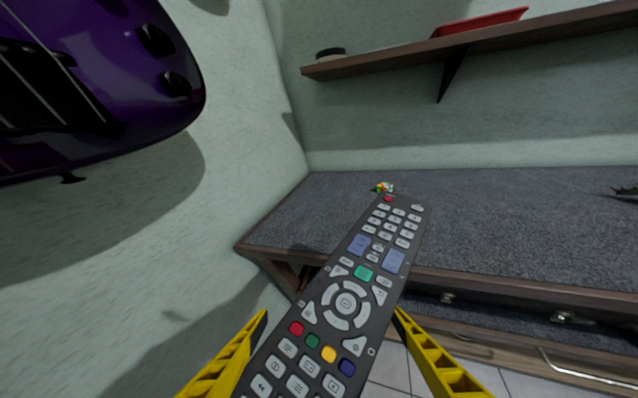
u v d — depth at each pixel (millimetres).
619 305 218
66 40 108
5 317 157
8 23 92
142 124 144
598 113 470
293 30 502
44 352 176
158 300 267
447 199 466
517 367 552
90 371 205
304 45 519
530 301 387
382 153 691
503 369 582
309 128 692
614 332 379
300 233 404
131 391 240
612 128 484
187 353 311
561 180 489
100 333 211
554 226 335
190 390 61
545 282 242
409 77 512
